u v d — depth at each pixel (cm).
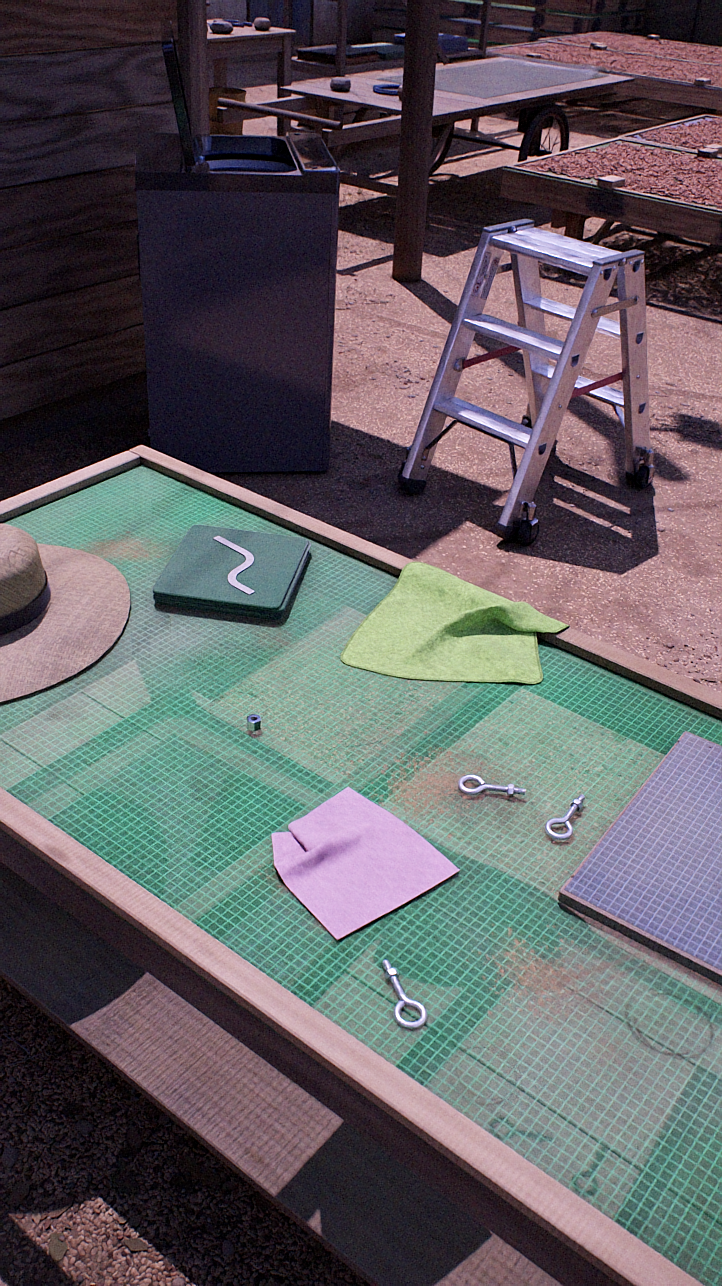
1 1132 172.6
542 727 151.6
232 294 328.7
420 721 151.5
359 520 340.8
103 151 366.0
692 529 346.9
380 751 145.9
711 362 470.7
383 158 771.6
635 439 358.9
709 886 126.0
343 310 501.9
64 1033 187.7
